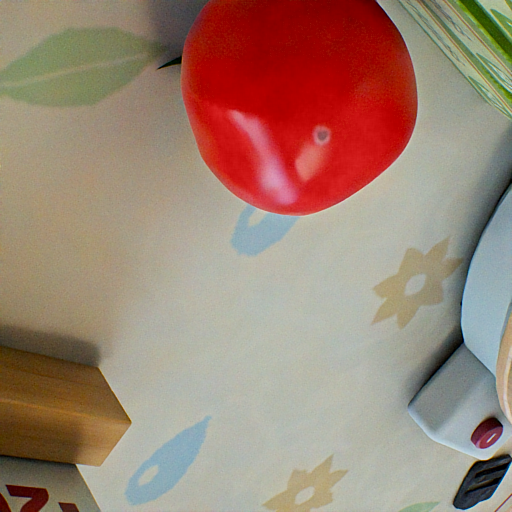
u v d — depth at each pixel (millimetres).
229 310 360
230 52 238
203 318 355
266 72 233
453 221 400
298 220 351
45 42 258
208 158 257
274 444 429
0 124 266
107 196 299
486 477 556
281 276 364
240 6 243
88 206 298
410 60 250
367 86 236
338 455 464
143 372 356
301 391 416
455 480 546
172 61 281
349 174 249
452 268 420
